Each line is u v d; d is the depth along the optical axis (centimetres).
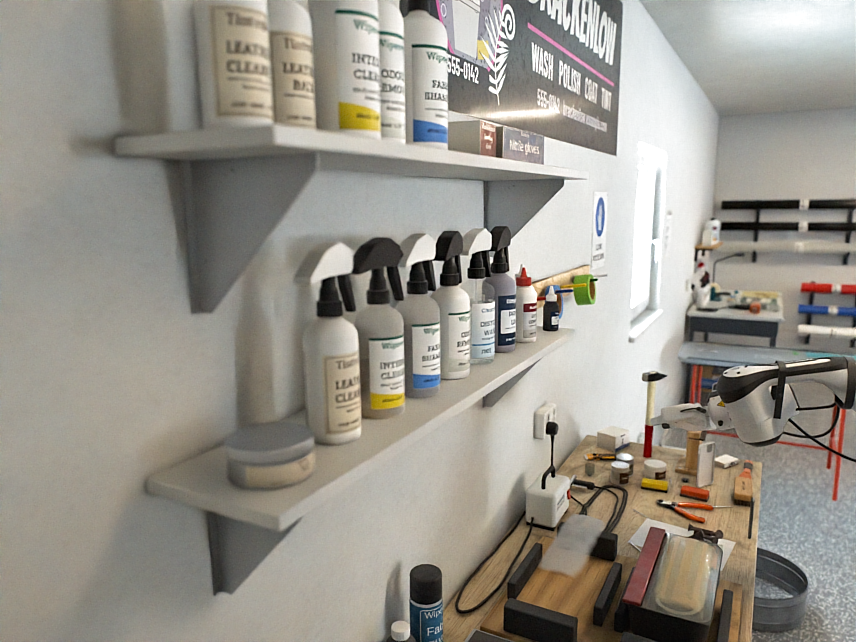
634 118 299.0
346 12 78.2
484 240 123.1
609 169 263.3
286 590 98.8
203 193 75.7
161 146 64.1
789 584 300.8
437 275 135.2
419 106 96.9
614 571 150.0
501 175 125.5
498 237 129.8
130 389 71.6
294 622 101.2
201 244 77.3
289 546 98.6
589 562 162.0
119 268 69.2
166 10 71.8
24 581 62.7
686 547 142.2
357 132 81.1
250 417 88.8
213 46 63.2
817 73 460.0
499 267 132.9
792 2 294.4
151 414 74.3
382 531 123.2
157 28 71.0
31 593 63.4
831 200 635.6
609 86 251.6
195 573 82.2
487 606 147.2
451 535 152.0
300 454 71.9
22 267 60.2
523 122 172.0
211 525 83.5
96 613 70.0
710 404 153.7
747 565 162.6
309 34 74.5
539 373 202.1
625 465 210.0
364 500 116.6
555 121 195.9
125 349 70.6
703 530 177.8
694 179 527.5
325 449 82.4
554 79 191.9
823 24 331.9
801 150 651.8
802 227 648.2
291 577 99.6
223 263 76.1
